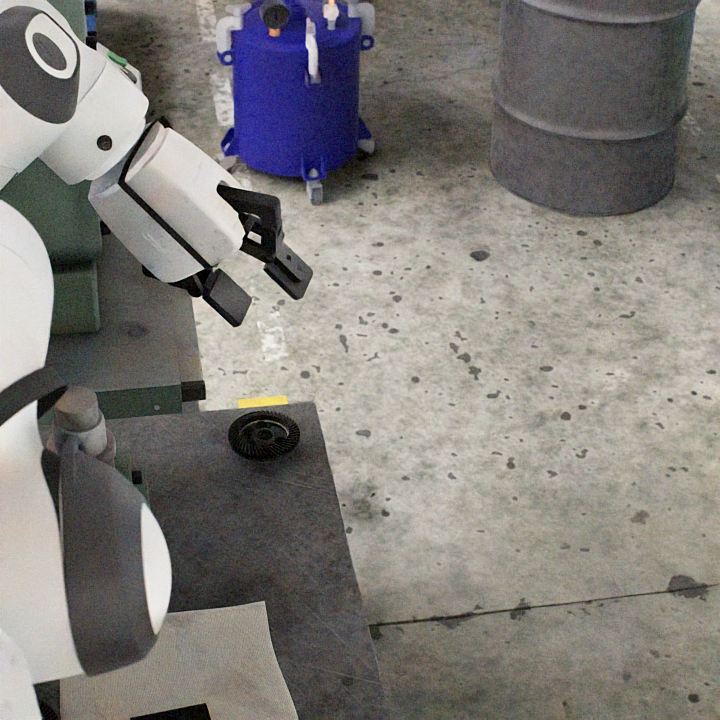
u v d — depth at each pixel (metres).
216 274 1.247
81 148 1.108
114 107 1.110
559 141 3.534
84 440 1.421
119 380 1.809
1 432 0.754
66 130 1.100
